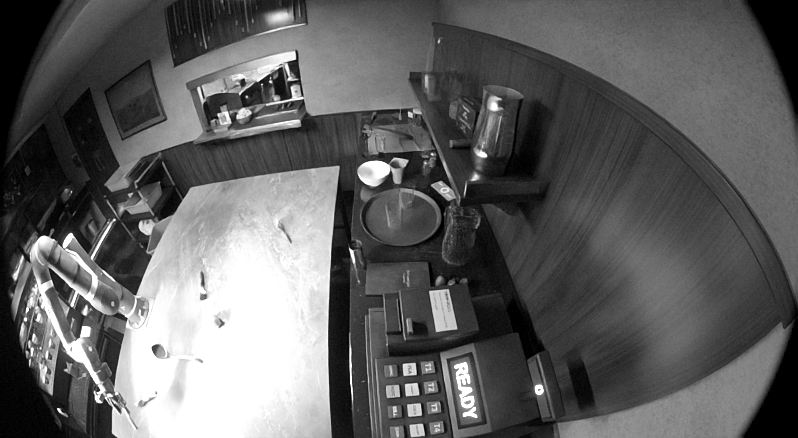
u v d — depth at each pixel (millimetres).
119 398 291
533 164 639
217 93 2750
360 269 927
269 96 3866
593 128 388
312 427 616
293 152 2130
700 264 167
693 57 132
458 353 563
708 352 115
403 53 1658
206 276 1017
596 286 406
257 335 846
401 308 591
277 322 899
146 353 642
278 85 4623
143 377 549
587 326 419
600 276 396
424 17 1462
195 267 1047
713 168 135
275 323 895
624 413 264
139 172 1449
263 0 1161
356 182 1300
